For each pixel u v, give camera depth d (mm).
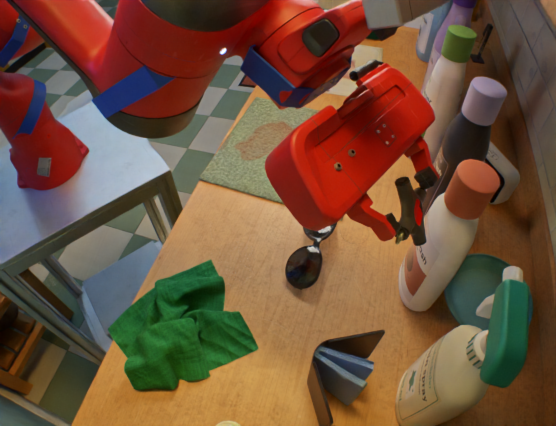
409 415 386
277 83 304
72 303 1480
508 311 254
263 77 308
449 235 398
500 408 431
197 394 455
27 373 1281
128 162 809
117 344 493
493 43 1006
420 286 473
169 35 231
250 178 681
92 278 1278
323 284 555
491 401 438
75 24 296
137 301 535
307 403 449
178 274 563
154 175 783
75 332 928
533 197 616
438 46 720
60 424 1048
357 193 290
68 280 1262
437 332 504
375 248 593
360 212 303
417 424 382
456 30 530
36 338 1253
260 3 261
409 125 345
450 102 598
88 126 895
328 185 279
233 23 245
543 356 463
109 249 1652
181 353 462
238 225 623
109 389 454
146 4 218
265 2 267
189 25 227
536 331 495
